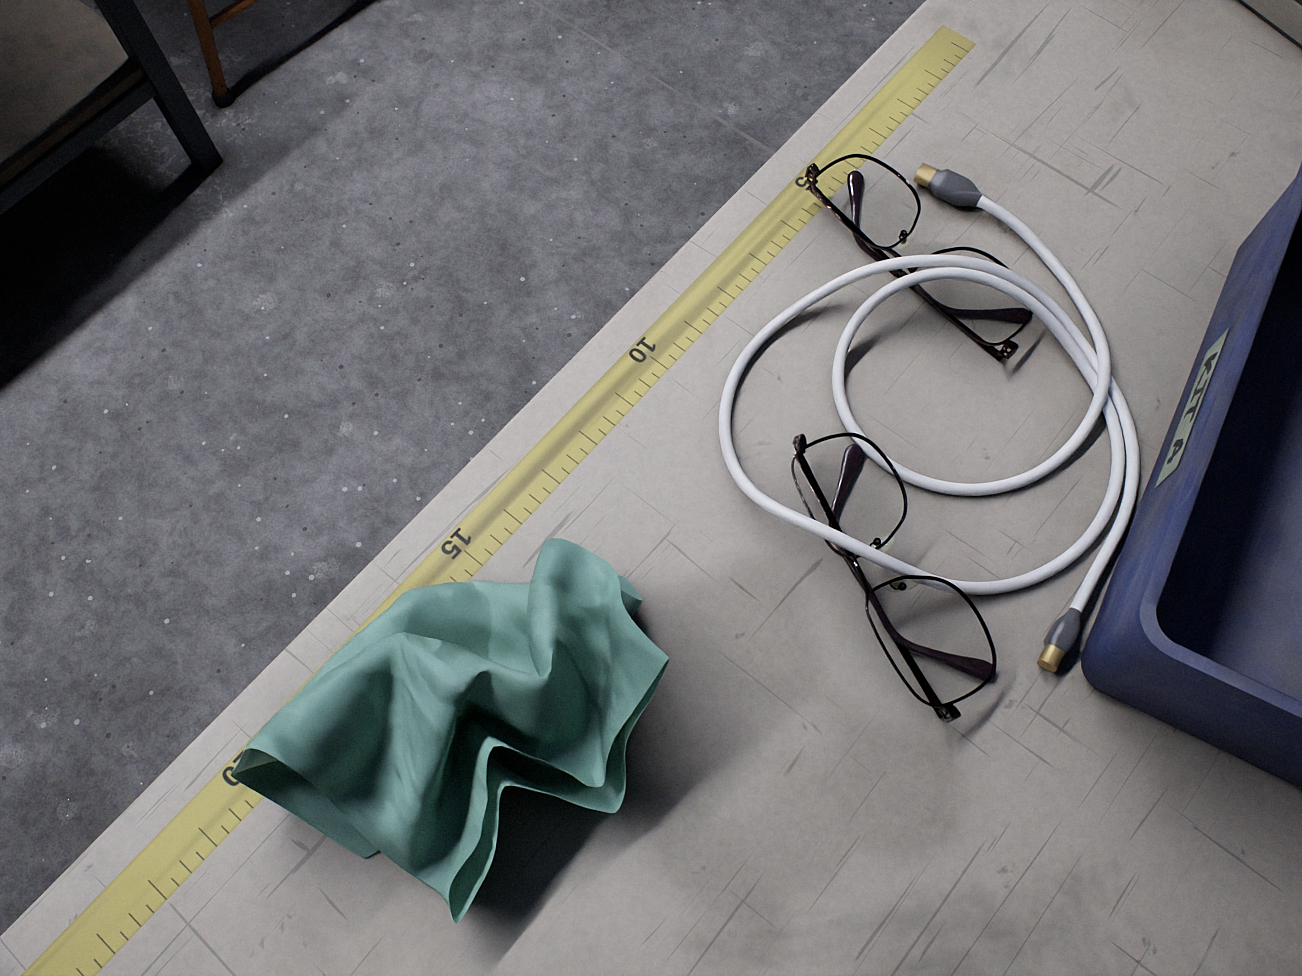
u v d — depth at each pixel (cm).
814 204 55.3
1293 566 47.0
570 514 48.8
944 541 48.1
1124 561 45.8
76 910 42.5
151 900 42.5
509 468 49.7
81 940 42.0
